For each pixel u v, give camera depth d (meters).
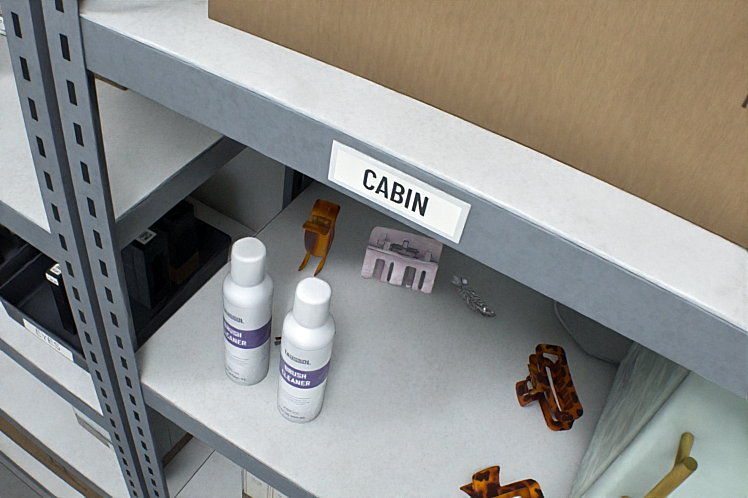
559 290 0.357
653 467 0.517
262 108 0.389
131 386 0.751
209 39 0.417
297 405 0.704
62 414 1.251
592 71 0.334
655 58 0.313
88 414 0.920
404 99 0.398
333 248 0.917
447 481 0.708
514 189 0.354
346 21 0.387
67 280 0.673
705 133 0.323
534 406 0.787
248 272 0.632
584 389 0.812
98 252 0.598
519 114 0.371
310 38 0.406
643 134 0.341
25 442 1.470
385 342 0.823
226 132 0.417
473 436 0.749
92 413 0.906
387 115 0.384
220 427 0.716
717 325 0.316
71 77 0.463
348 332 0.826
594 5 0.312
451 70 0.375
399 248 0.865
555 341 0.858
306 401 0.699
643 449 0.513
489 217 0.352
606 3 0.309
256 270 0.634
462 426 0.757
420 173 0.359
